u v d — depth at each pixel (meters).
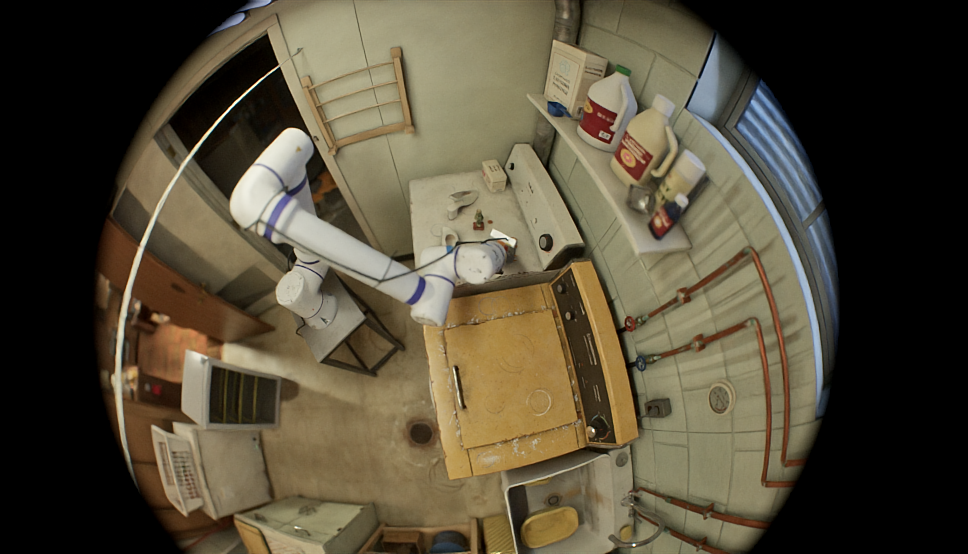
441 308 0.679
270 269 1.596
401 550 1.188
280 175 0.404
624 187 0.512
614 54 0.390
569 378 0.858
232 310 1.348
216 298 1.164
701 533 0.258
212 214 0.882
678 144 0.382
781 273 0.180
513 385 0.856
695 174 0.310
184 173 0.542
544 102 0.675
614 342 0.738
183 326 1.459
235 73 1.043
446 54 0.631
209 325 1.402
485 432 0.802
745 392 0.289
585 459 0.838
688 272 0.494
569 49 0.419
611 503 0.728
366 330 1.897
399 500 1.439
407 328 1.899
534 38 0.559
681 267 0.519
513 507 0.988
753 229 0.241
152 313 1.736
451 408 0.847
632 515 0.627
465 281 1.013
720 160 0.268
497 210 1.140
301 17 0.249
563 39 0.483
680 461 0.498
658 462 0.616
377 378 1.768
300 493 1.394
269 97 1.746
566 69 0.495
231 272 1.343
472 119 0.984
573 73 0.480
